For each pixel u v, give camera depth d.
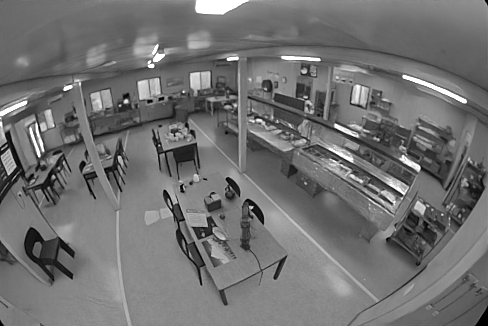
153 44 1.346
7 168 0.931
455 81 0.476
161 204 3.263
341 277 1.849
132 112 6.937
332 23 0.668
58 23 0.242
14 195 1.043
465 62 0.227
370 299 1.403
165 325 1.324
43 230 1.587
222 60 8.389
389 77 2.818
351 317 1.270
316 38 1.177
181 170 4.337
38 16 0.130
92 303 1.253
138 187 3.686
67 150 5.511
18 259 0.688
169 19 0.674
